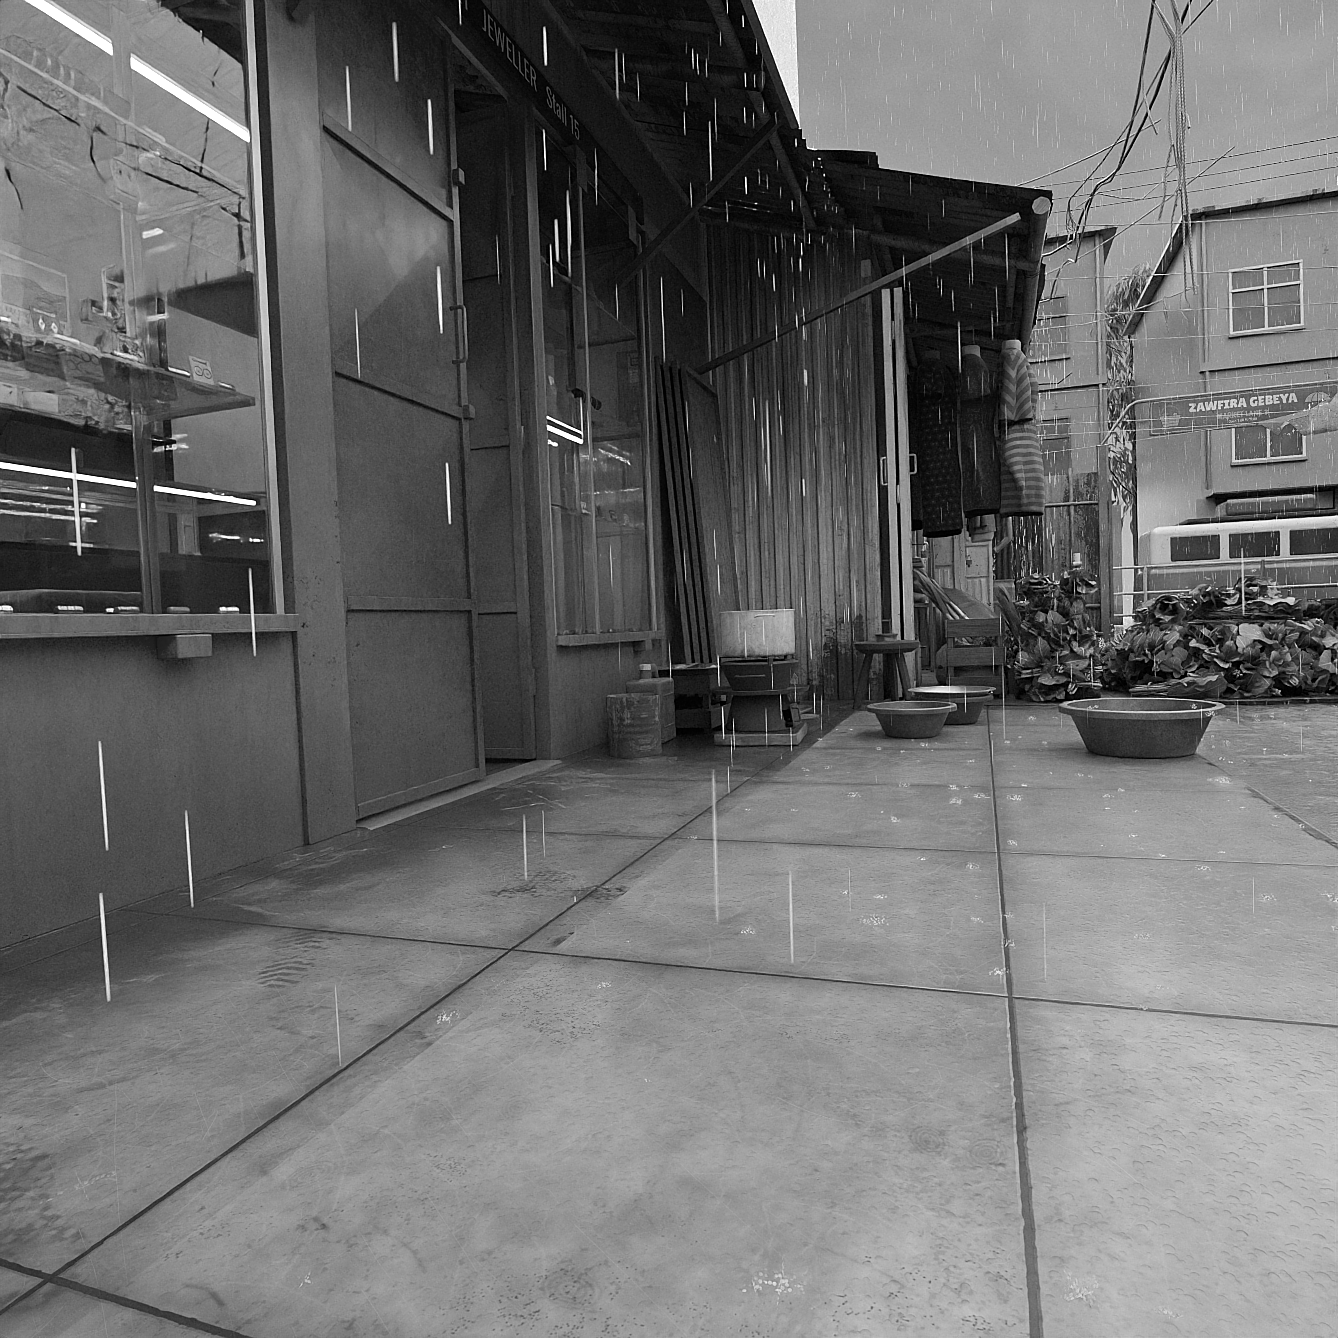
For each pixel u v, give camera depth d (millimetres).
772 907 1254
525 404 2702
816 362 4361
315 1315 525
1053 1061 791
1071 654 3846
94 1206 634
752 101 3177
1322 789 1939
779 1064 807
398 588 2077
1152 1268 535
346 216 1926
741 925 1185
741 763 2554
